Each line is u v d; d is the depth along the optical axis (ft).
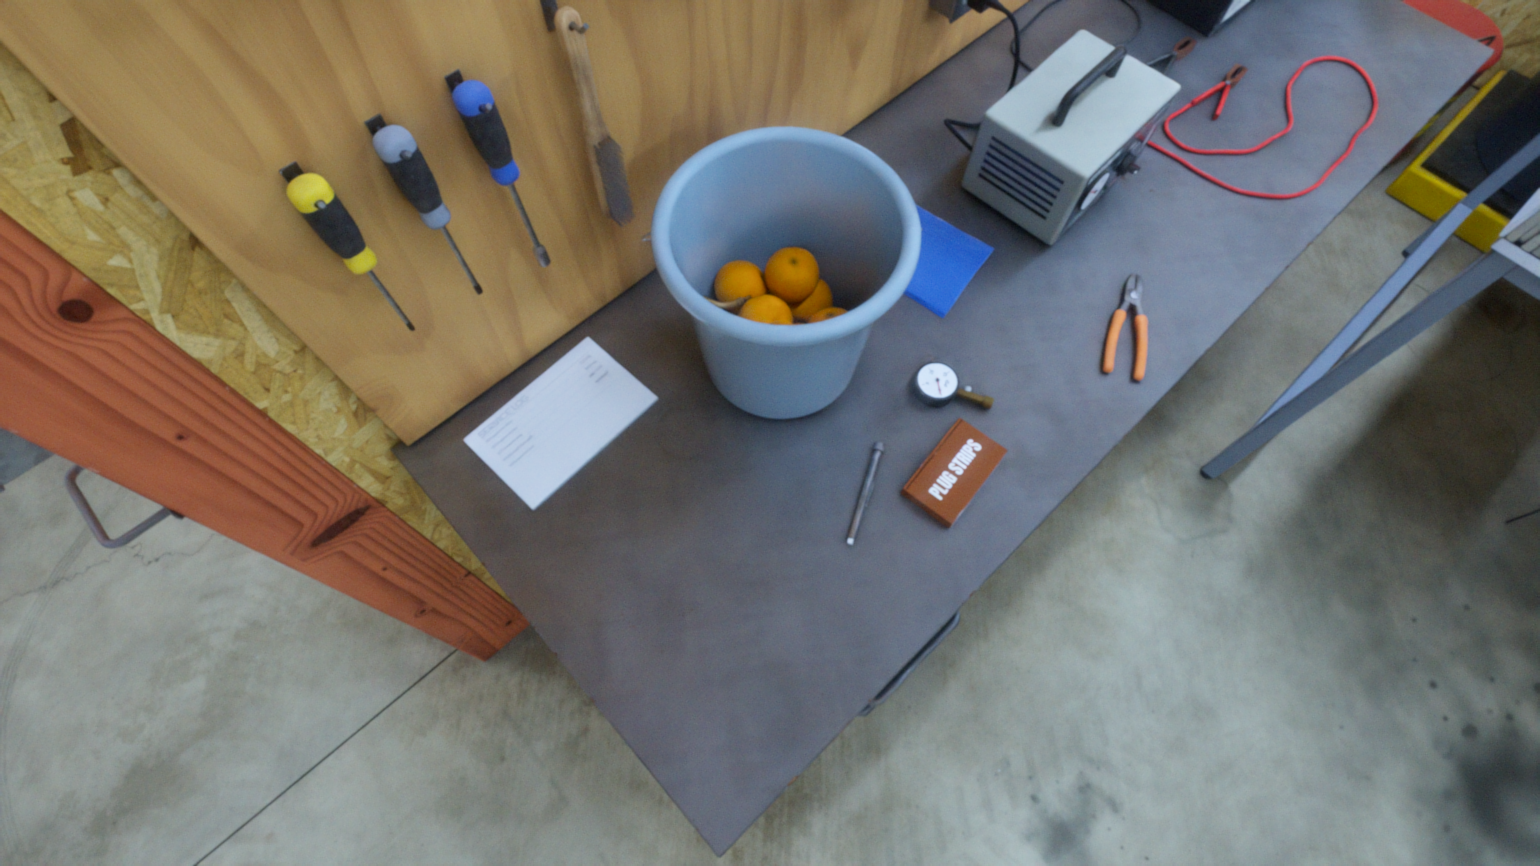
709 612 2.993
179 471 2.611
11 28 1.513
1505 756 5.535
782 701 2.856
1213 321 3.574
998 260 3.715
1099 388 3.421
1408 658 5.826
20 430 2.137
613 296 3.573
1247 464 6.492
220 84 1.836
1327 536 6.229
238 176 2.011
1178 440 6.583
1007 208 3.737
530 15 2.287
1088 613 5.956
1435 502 6.358
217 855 5.229
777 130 2.859
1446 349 6.983
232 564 6.079
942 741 5.560
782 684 2.882
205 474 2.698
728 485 3.216
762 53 3.142
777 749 2.786
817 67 3.473
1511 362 6.929
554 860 5.228
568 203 2.944
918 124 4.088
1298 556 6.157
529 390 3.378
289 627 5.875
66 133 1.748
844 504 3.184
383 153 2.121
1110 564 6.121
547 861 5.225
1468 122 7.581
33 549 6.121
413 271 2.638
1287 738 5.582
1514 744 5.574
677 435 3.312
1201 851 5.274
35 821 5.309
